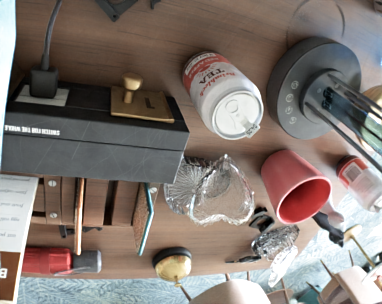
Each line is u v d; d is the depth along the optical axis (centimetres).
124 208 42.0
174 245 58.1
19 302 215.1
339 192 62.5
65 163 29.5
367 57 41.6
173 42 33.7
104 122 27.9
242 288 210.2
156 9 30.9
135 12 30.5
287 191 41.1
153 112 31.3
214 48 35.4
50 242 49.2
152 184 40.5
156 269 57.3
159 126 30.2
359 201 49.3
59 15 28.5
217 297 205.7
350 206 245.0
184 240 57.9
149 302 258.3
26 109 25.6
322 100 38.9
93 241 51.7
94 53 32.1
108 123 28.0
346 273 276.8
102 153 29.9
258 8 33.4
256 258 64.5
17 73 28.9
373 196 46.4
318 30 36.9
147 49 33.5
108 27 30.8
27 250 46.7
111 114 28.8
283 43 37.1
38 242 48.5
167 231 54.8
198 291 266.4
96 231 50.2
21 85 29.3
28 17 27.5
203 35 34.1
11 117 24.8
